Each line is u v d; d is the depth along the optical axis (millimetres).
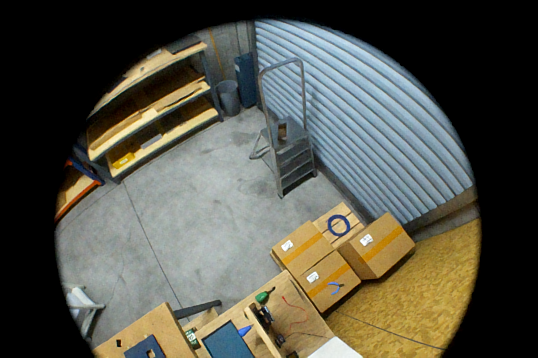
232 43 1816
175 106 1643
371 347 639
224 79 2027
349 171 1552
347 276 1269
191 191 1878
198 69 1945
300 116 1658
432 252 988
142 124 1584
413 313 641
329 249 1325
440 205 970
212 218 1788
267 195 1839
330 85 1163
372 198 1497
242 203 1823
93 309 1436
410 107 818
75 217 1852
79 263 1696
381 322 751
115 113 1579
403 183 1158
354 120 1192
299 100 1528
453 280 610
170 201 1854
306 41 1061
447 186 895
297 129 1469
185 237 1742
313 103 1413
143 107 1593
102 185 1941
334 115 1327
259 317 610
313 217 1760
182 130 1943
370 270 1100
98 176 1993
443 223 1077
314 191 1836
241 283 1610
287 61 989
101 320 1533
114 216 1832
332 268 1287
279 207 1799
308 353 677
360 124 1168
